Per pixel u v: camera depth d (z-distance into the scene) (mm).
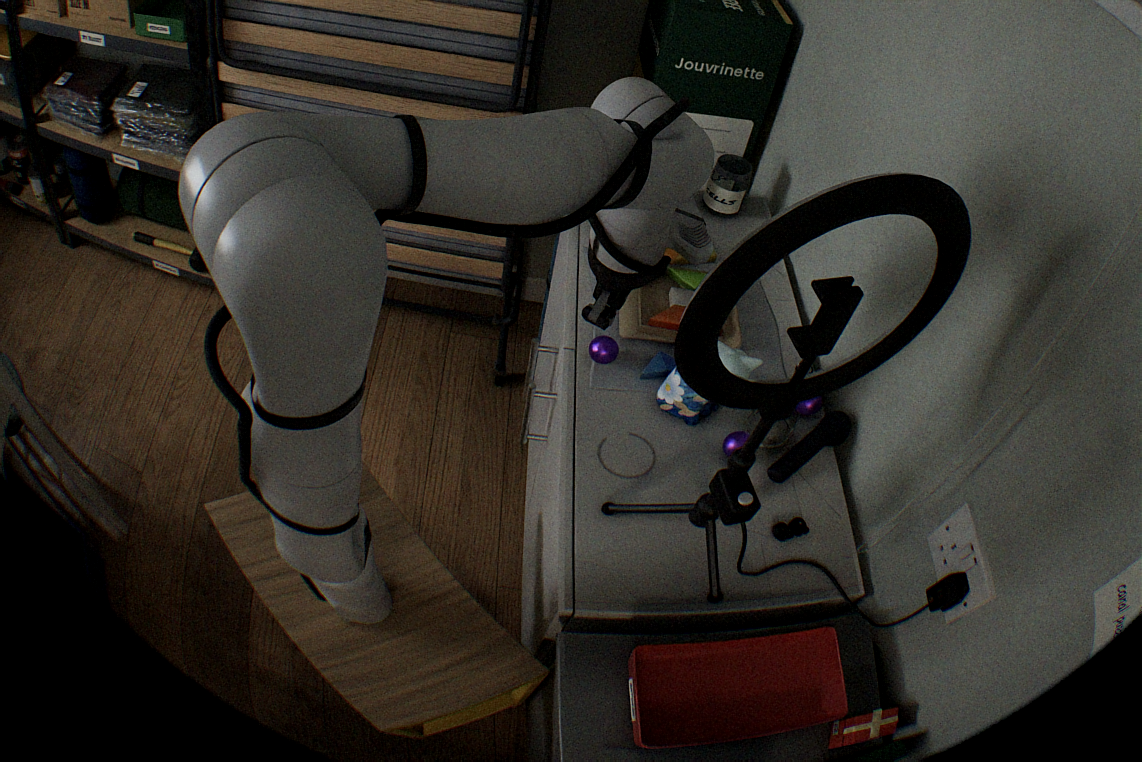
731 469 634
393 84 1372
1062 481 433
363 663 534
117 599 612
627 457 830
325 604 607
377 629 600
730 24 1368
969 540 519
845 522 761
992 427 578
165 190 1710
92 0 1291
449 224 445
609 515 742
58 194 1672
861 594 647
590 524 725
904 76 955
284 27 1301
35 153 1460
